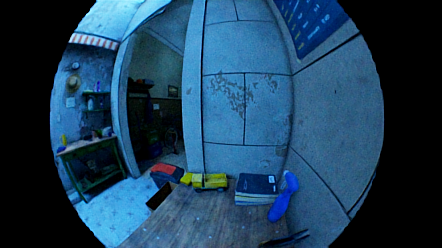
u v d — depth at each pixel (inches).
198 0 17.03
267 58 17.35
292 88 16.86
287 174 9.52
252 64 18.56
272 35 15.60
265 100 19.06
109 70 35.43
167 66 104.83
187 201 14.55
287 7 6.46
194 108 22.78
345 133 3.58
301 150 13.02
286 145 19.10
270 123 19.40
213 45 20.00
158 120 100.26
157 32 66.41
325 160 6.28
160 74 95.80
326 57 4.88
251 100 19.87
